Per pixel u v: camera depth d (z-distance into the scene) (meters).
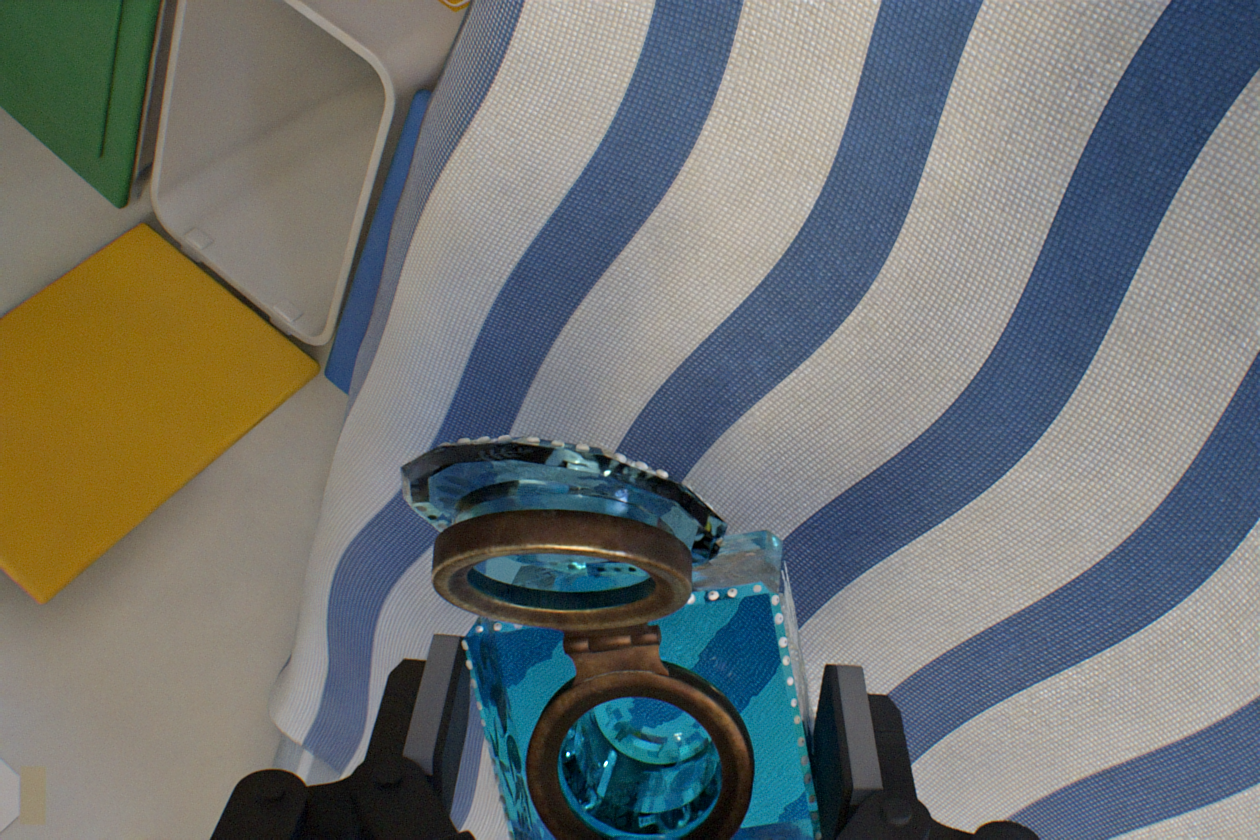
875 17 0.312
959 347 0.343
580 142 0.369
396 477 0.472
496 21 0.362
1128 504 0.342
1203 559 0.339
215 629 1.063
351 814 0.220
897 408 0.361
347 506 0.497
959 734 0.409
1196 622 0.349
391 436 0.462
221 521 1.129
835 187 0.339
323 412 1.244
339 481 0.497
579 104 0.363
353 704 0.570
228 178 1.267
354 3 1.036
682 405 0.398
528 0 0.352
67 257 1.242
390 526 0.489
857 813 0.227
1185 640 0.353
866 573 0.395
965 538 0.372
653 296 0.382
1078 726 0.385
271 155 1.306
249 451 1.185
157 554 1.085
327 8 1.019
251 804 0.212
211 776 0.982
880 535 0.386
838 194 0.339
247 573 1.107
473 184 0.391
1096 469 0.342
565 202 0.381
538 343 0.413
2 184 1.266
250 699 1.036
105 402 1.093
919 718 0.414
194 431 1.106
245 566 1.111
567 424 0.424
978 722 0.403
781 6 0.322
